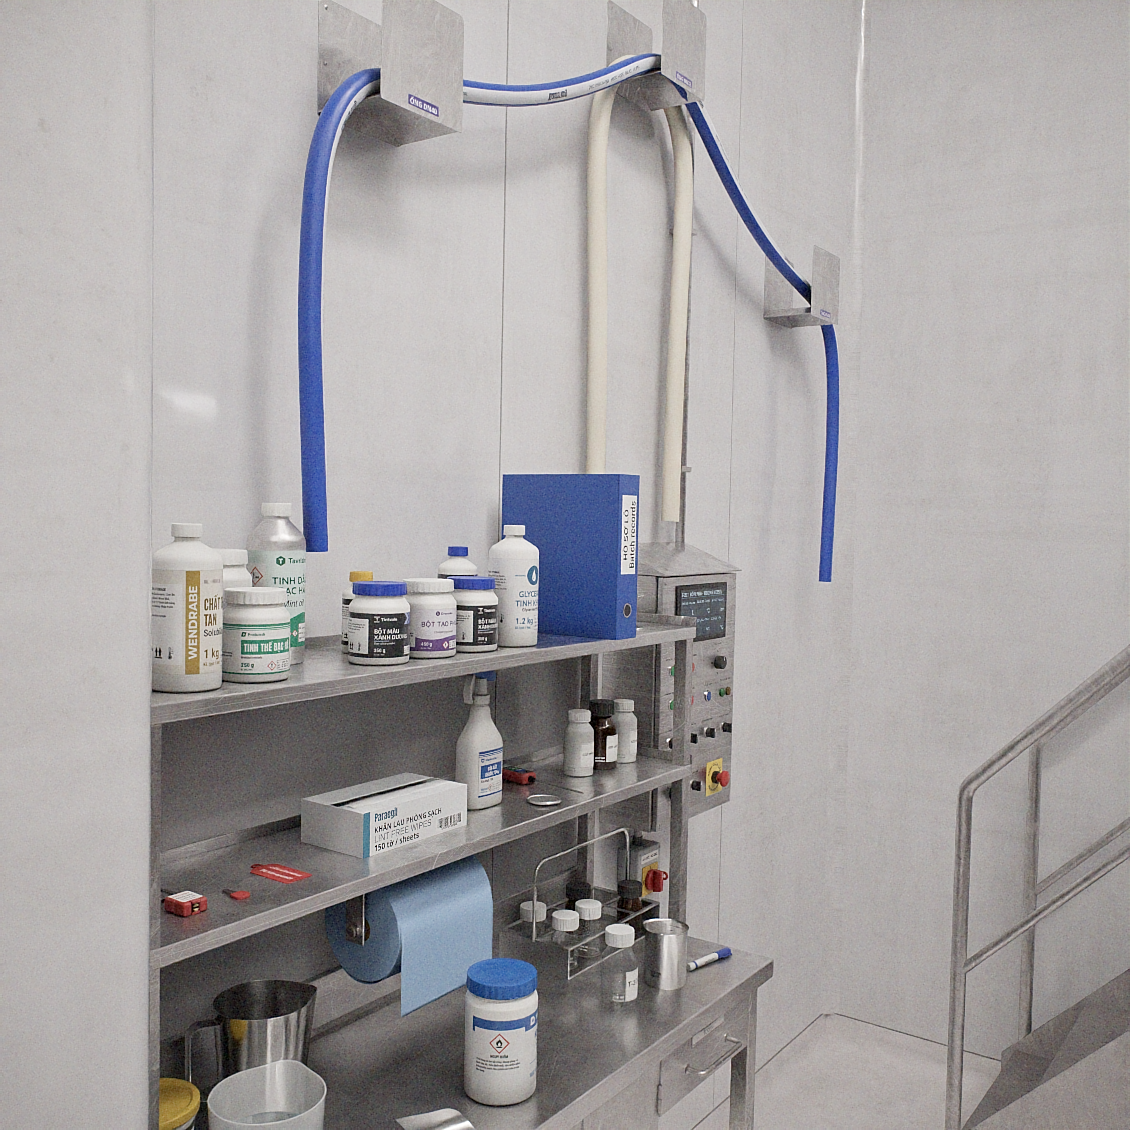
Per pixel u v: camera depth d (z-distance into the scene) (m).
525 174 2.366
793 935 3.681
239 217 1.780
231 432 1.785
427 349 2.145
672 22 2.534
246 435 1.809
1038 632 3.500
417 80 1.879
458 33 1.956
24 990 0.977
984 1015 3.622
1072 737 3.449
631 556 2.165
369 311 2.018
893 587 3.763
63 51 0.969
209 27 1.720
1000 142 3.531
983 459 3.584
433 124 1.985
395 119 2.000
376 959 1.794
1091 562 3.407
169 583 1.422
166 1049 1.716
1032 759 3.423
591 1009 2.091
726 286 3.115
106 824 1.034
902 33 3.702
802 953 3.748
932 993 3.718
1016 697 3.542
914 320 3.701
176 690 1.428
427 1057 1.895
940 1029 3.706
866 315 3.795
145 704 1.070
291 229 1.866
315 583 1.941
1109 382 3.367
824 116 3.606
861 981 3.859
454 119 1.957
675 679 2.429
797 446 3.544
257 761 1.855
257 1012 1.770
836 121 3.686
